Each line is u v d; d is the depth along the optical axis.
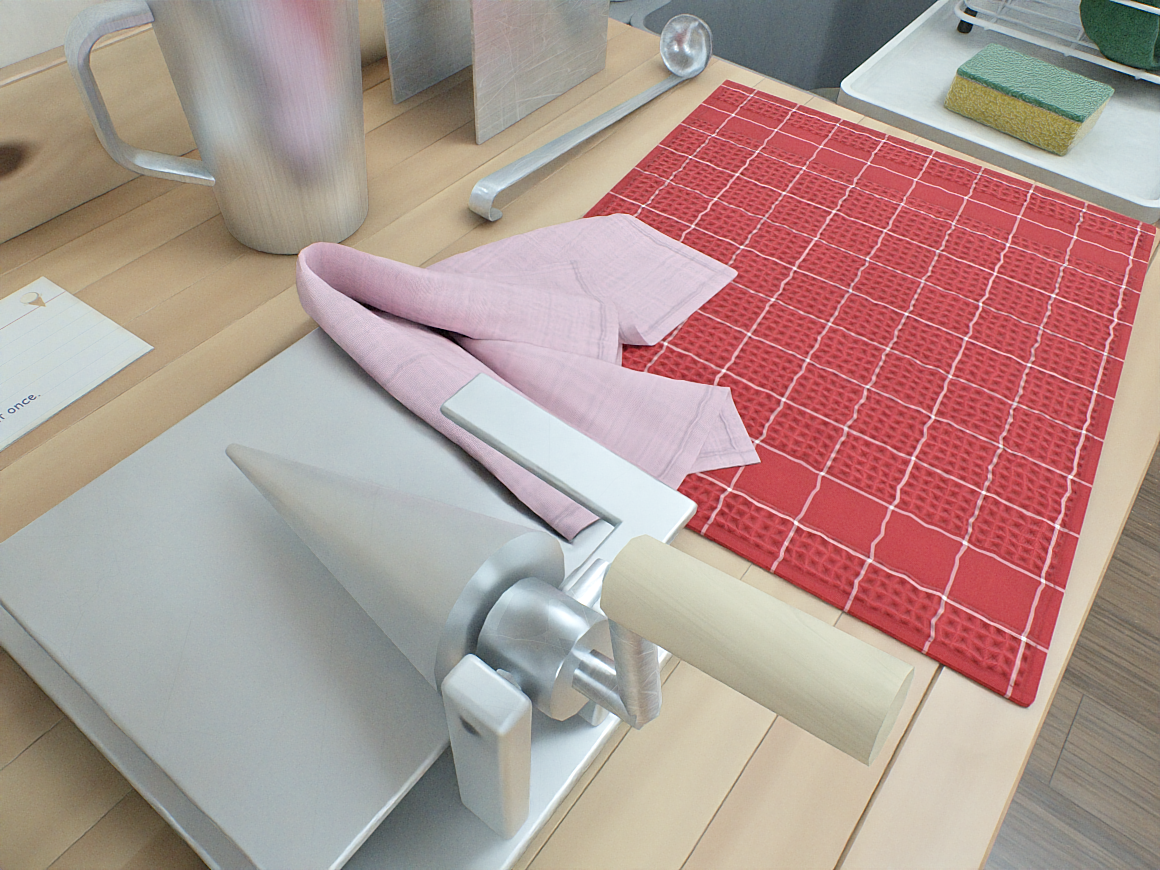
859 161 0.635
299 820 0.273
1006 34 0.796
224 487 0.356
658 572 0.192
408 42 0.642
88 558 0.331
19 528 0.403
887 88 0.760
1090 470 0.451
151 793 0.318
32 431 0.441
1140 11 0.723
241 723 0.293
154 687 0.299
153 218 0.559
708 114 0.669
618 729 0.354
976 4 0.883
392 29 0.623
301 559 0.335
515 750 0.249
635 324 0.505
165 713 0.294
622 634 0.214
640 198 0.592
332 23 0.457
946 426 0.467
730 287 0.535
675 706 0.361
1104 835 1.213
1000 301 0.538
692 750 0.349
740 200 0.596
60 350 0.478
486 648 0.257
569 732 0.340
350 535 0.285
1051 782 1.259
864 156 0.640
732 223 0.578
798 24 1.159
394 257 0.544
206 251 0.540
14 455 0.431
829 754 0.351
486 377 0.334
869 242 0.571
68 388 0.460
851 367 0.493
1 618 0.361
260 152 0.480
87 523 0.341
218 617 0.318
